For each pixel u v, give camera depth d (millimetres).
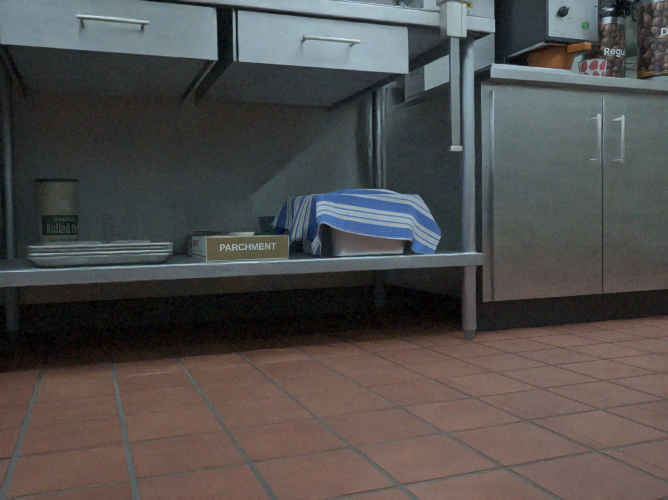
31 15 1376
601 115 2023
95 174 2128
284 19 1574
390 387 1330
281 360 1614
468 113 1814
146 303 2196
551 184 1963
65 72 1672
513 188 1915
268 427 1082
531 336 1885
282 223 1914
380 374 1446
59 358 1690
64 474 891
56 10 1393
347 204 1714
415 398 1243
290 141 2362
